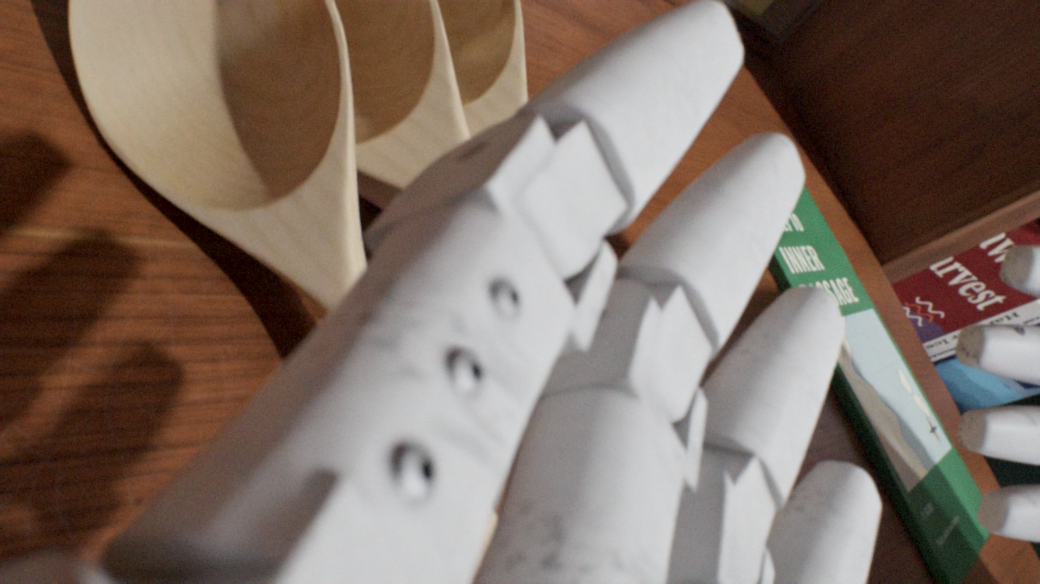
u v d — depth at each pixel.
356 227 0.151
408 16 0.171
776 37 0.571
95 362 0.132
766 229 0.074
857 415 0.338
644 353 0.055
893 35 0.511
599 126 0.053
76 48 0.154
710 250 0.067
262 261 0.151
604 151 0.054
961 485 0.378
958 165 0.473
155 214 0.155
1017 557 0.400
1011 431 0.152
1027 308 0.642
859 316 0.402
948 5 0.483
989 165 0.459
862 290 0.428
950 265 0.591
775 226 0.076
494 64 0.202
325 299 0.149
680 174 0.351
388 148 0.167
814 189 0.488
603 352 0.056
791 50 0.572
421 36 0.168
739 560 0.064
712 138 0.405
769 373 0.075
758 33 0.558
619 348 0.055
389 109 0.170
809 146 0.533
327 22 0.150
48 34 0.159
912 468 0.346
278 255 0.150
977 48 0.468
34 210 0.139
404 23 0.172
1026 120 0.445
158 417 0.135
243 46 0.164
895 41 0.509
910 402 0.389
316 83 0.156
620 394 0.052
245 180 0.156
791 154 0.081
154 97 0.161
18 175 0.140
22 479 0.116
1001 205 0.452
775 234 0.076
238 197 0.153
